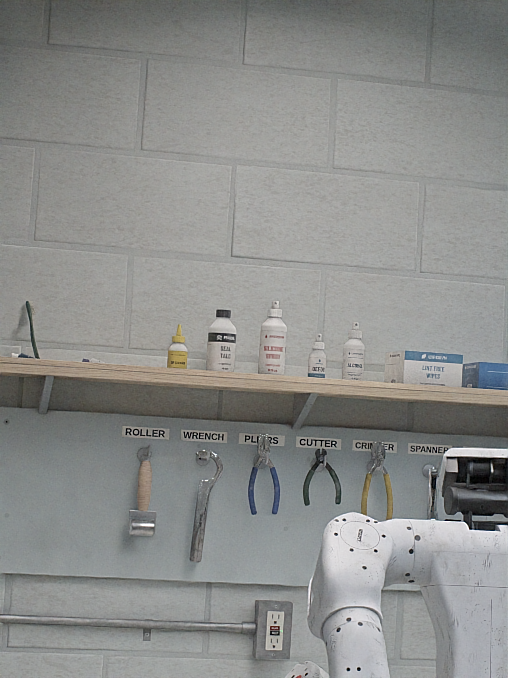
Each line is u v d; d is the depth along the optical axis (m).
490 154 3.423
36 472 3.186
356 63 3.376
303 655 3.287
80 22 3.268
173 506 3.235
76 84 3.260
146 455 3.173
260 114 3.331
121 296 3.254
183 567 3.232
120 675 3.212
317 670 2.536
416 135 3.393
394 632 3.327
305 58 3.355
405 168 3.384
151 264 3.271
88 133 3.259
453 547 2.473
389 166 3.378
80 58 3.265
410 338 3.367
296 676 2.561
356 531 2.423
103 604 3.214
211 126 3.310
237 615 3.265
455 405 3.378
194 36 3.313
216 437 3.258
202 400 3.274
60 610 3.197
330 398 3.327
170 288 3.276
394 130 3.384
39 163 3.238
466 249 3.401
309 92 3.354
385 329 3.358
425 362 3.202
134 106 3.281
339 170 3.358
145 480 3.179
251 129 3.326
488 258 3.410
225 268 3.300
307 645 3.290
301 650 3.287
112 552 3.206
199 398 3.273
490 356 3.399
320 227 3.342
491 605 2.468
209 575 3.241
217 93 3.316
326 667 3.295
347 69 3.372
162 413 3.257
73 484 3.199
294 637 3.286
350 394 3.128
